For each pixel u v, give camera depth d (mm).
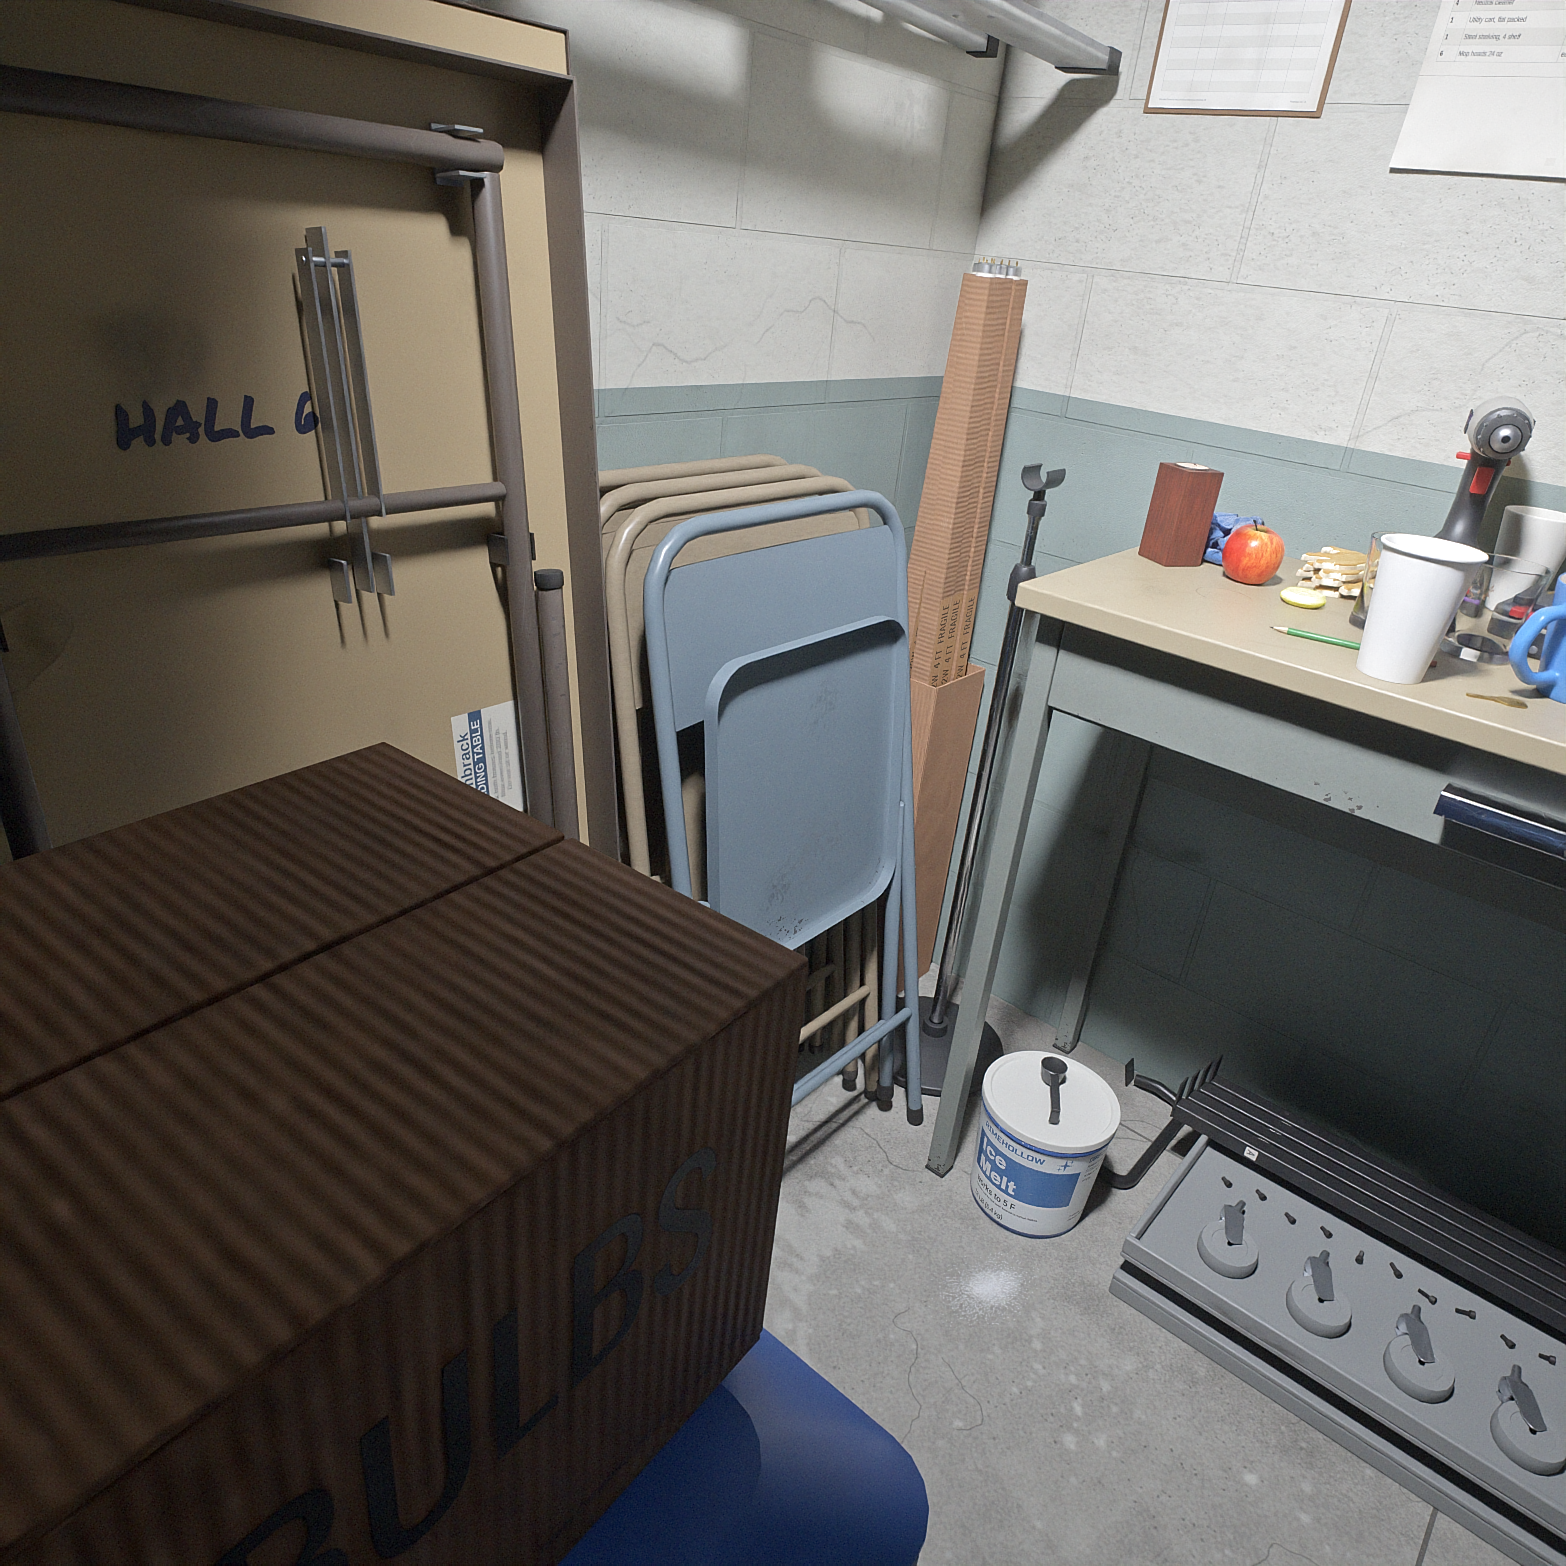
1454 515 1248
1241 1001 1730
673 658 1166
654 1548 395
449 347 875
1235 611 1218
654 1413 409
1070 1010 1885
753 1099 386
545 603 977
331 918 377
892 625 1417
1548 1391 1322
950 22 1371
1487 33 1208
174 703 782
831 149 1359
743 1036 363
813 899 1449
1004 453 1724
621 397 1248
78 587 718
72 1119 287
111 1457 213
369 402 806
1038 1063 1602
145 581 748
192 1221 263
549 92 870
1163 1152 1726
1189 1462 1279
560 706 1014
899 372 1626
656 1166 345
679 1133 350
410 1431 286
